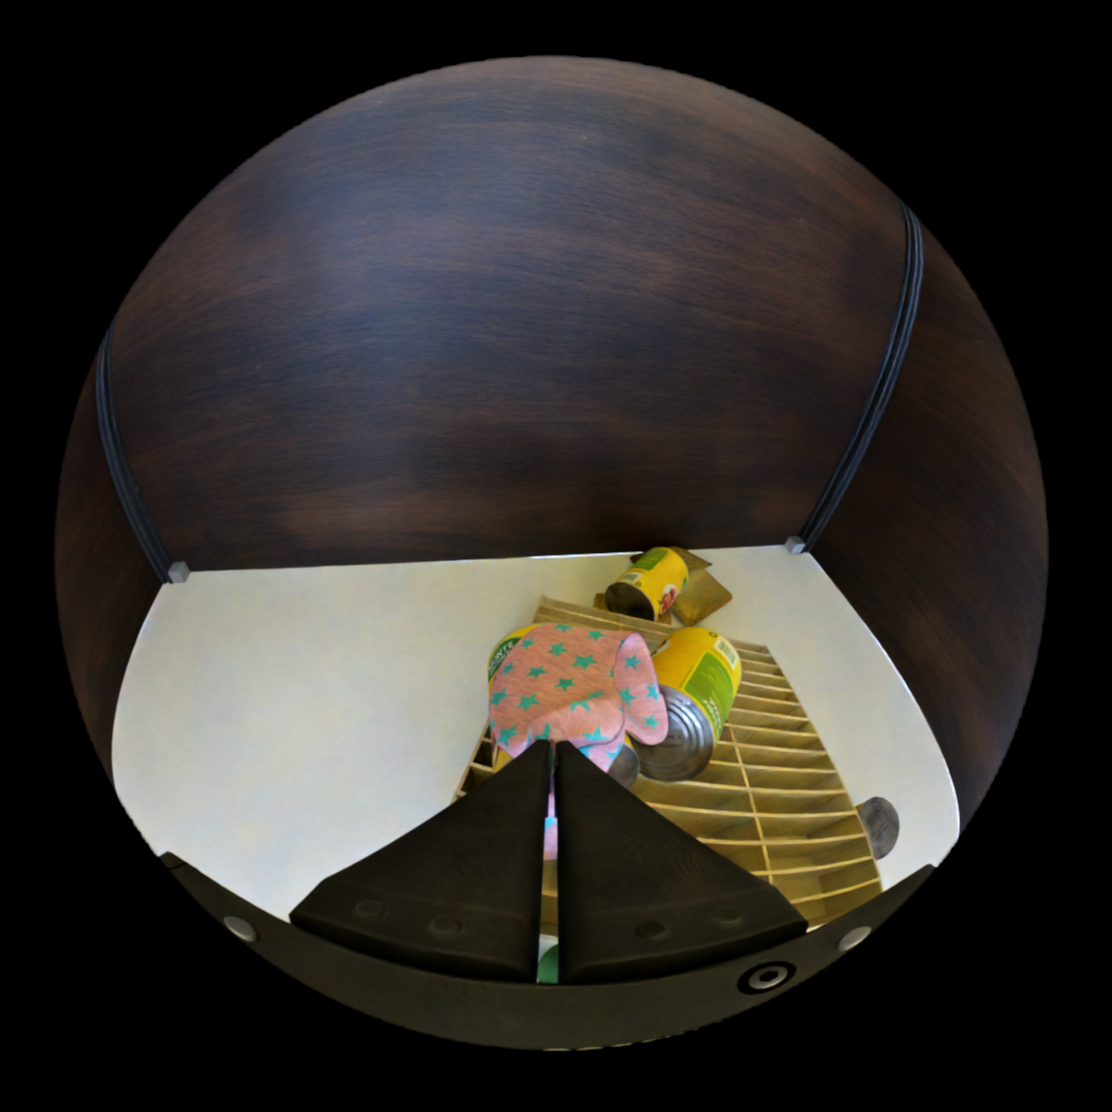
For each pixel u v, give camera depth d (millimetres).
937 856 201
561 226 312
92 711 192
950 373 342
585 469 525
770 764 282
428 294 337
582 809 85
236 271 250
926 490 440
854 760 379
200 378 313
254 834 250
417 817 312
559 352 409
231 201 178
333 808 299
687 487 580
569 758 127
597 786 101
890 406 487
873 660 514
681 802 255
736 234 328
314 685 398
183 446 357
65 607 171
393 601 514
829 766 248
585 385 442
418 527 534
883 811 237
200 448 368
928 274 295
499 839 69
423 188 257
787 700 352
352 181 230
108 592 301
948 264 215
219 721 329
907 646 481
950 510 395
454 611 516
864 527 580
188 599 444
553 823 145
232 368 322
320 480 450
